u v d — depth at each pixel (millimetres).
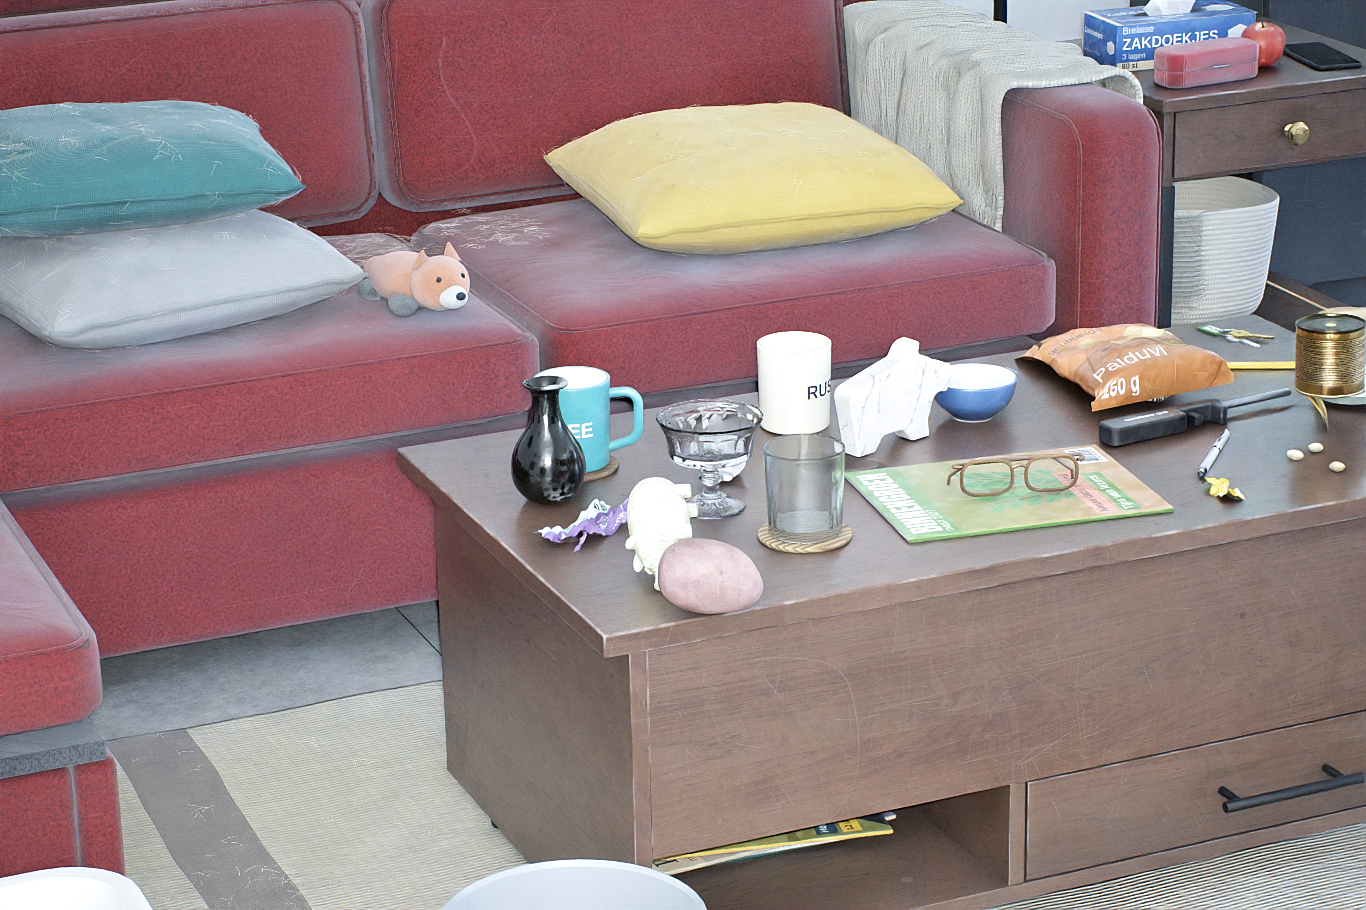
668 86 4690
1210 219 4760
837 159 4292
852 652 3159
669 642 3058
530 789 3394
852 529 3280
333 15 4507
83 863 3211
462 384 4015
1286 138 4668
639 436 3453
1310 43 4843
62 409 3828
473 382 4020
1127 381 3585
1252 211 4783
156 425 3870
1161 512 3305
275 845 3631
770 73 4754
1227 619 3330
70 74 4353
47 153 3962
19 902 3077
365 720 3952
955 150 4493
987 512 3305
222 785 3784
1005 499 3340
